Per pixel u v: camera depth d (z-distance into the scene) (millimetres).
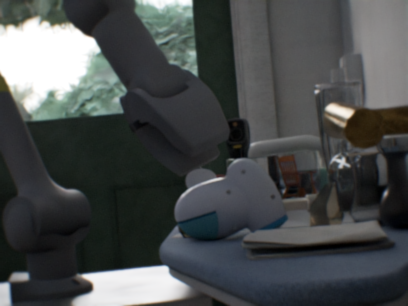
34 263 1126
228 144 1496
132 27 1055
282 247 868
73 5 1076
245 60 2044
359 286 655
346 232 865
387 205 956
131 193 2312
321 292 655
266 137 2034
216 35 2289
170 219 2307
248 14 2037
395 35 1392
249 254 838
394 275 670
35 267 1126
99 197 2303
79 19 1074
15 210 1104
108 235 2302
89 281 1152
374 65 1621
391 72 1453
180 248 957
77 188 2309
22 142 1158
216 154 1061
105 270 2302
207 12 2290
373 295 655
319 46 2048
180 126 998
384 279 662
